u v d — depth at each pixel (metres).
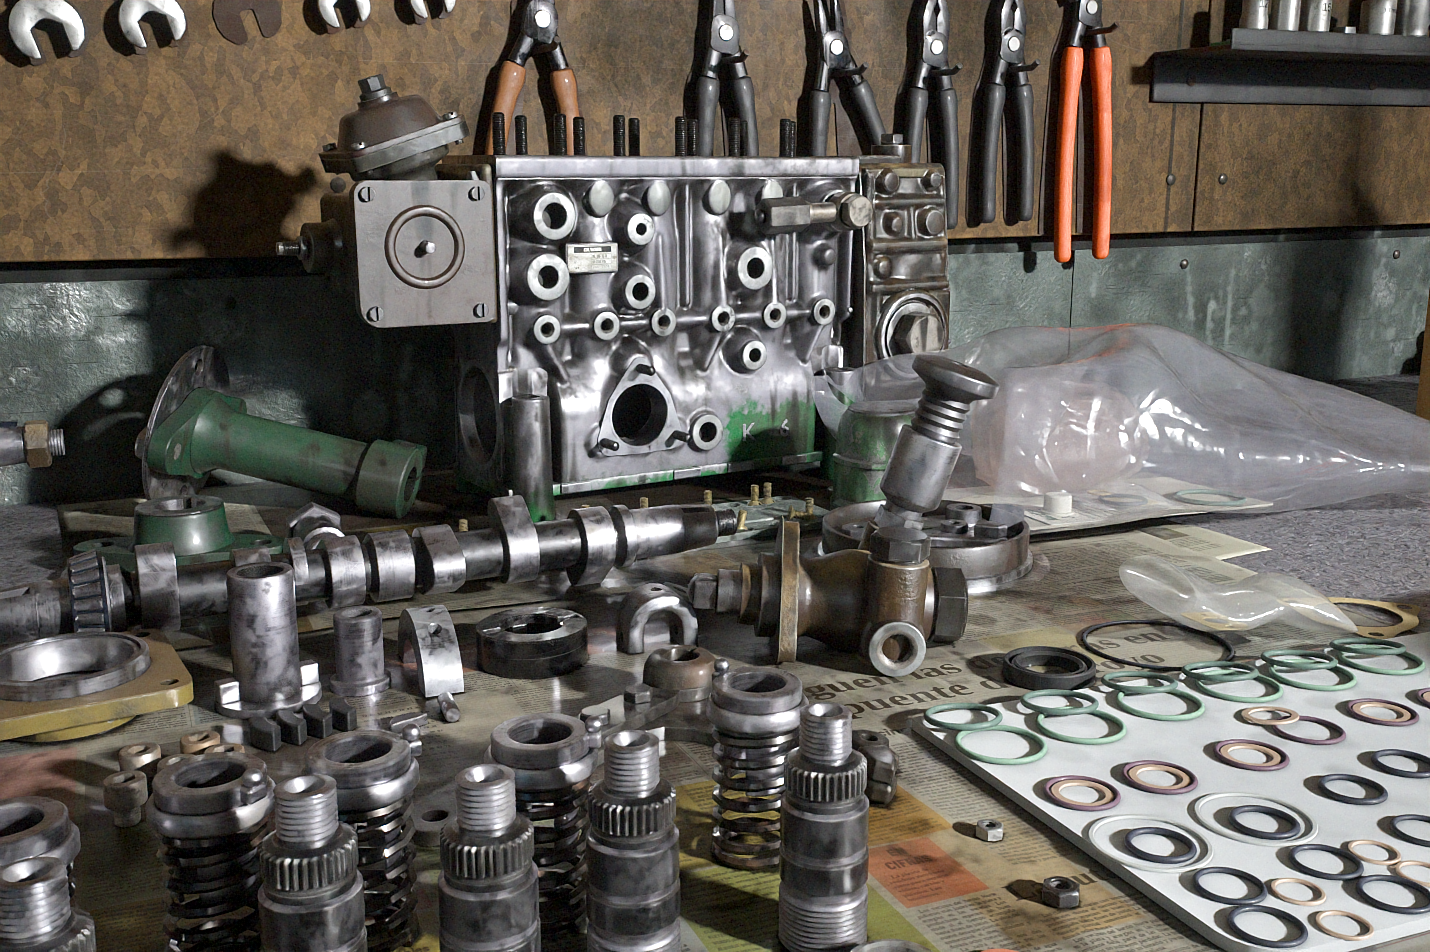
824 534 0.740
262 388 0.929
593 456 0.848
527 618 0.606
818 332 0.922
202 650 0.609
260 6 0.868
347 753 0.379
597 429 0.844
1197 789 0.465
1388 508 0.868
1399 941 0.383
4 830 0.341
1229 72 1.222
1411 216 1.364
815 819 0.362
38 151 0.831
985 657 0.600
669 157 0.844
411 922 0.381
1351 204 1.325
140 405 0.898
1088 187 1.182
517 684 0.568
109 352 0.884
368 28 0.900
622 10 0.973
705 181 0.862
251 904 0.375
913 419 0.618
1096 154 1.166
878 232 0.926
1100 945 0.378
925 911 0.396
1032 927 0.388
